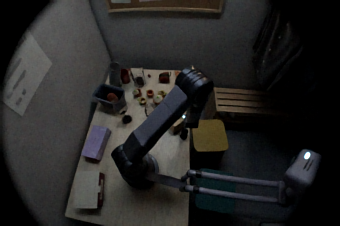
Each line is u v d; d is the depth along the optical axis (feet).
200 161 5.163
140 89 3.515
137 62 4.331
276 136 5.390
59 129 2.387
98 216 2.392
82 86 2.980
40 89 1.926
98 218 2.376
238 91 4.796
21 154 1.642
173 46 3.739
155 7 2.855
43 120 2.027
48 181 2.126
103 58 3.781
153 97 3.293
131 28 3.362
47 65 1.993
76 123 2.865
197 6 2.759
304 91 2.768
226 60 3.958
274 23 2.420
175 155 2.874
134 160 1.591
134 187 2.483
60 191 2.402
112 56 4.184
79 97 2.909
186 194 2.534
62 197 2.446
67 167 2.617
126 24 3.273
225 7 2.718
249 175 4.842
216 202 3.233
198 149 3.855
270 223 2.384
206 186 3.415
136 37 3.580
